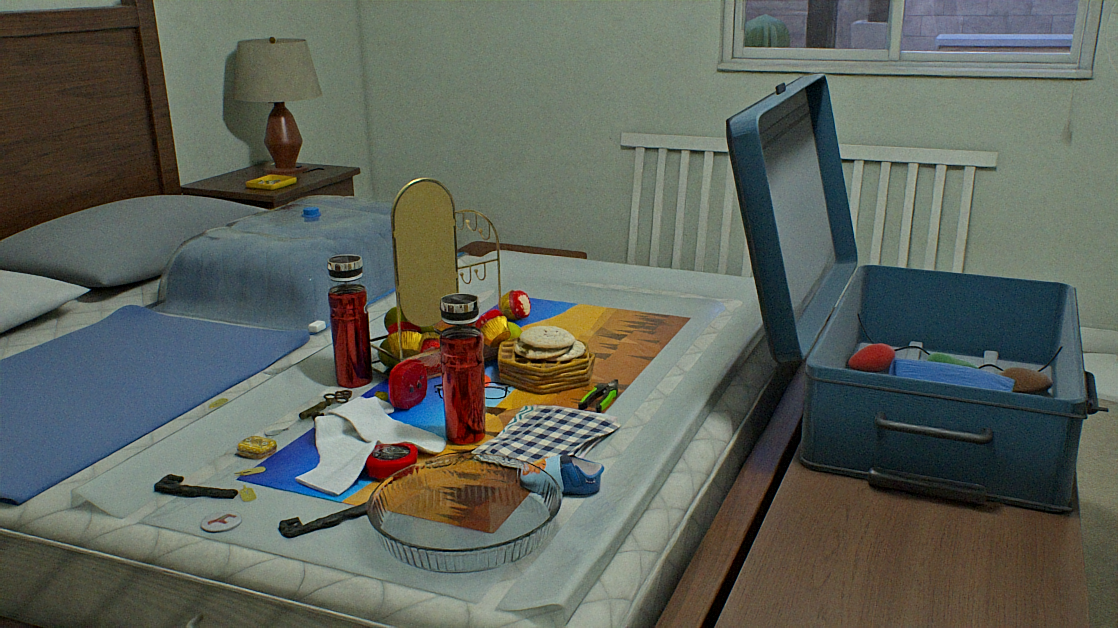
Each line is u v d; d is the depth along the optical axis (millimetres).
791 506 1682
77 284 2554
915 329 2287
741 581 1486
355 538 1496
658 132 3942
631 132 3984
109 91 3084
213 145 3601
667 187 3995
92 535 1545
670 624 1434
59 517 1579
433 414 1882
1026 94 3422
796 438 2024
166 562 1490
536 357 1968
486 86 4164
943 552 1554
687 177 3903
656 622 1522
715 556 1592
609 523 1525
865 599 1444
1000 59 3498
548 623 1303
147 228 2676
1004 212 3556
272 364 2125
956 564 1525
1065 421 1609
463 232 4413
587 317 2368
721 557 1589
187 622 1499
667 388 1989
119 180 3153
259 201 3325
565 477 1596
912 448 1715
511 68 4098
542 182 4196
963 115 3513
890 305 2292
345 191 3656
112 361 2144
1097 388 3237
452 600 1351
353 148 4363
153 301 2522
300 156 4044
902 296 2276
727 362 2111
